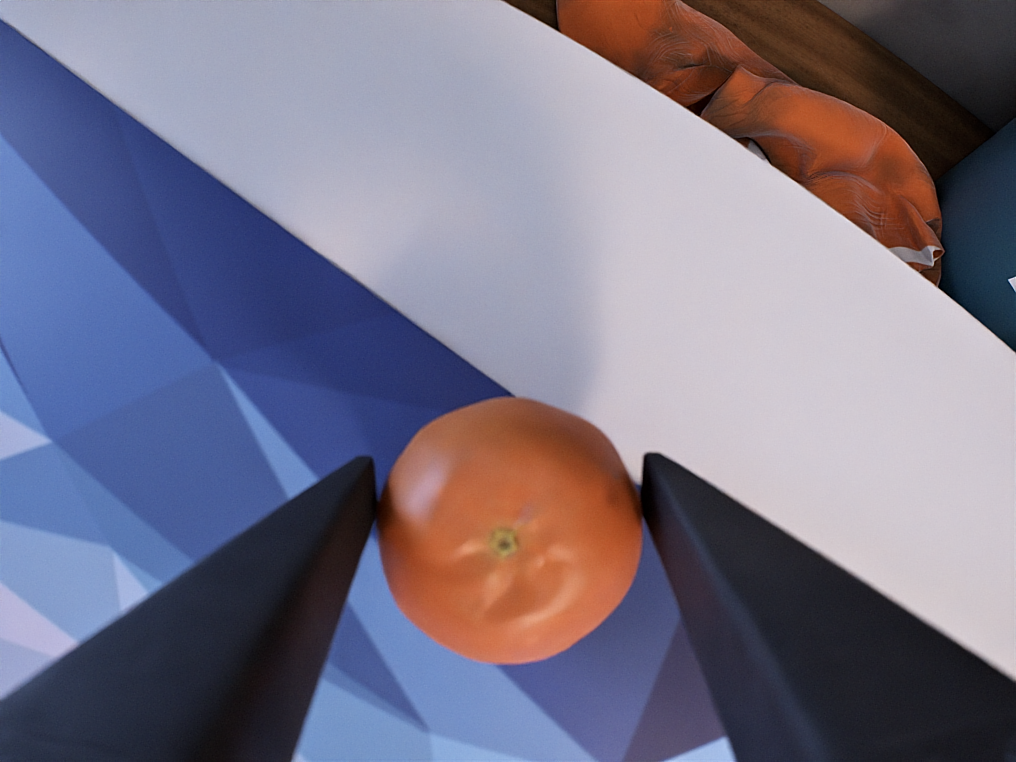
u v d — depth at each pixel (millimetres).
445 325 180
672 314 180
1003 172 418
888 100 599
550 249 184
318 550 101
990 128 599
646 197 186
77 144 191
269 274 182
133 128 191
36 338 180
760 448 174
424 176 188
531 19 197
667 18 571
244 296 181
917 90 601
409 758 160
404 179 188
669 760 159
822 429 175
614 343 179
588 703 162
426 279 183
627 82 193
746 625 80
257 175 189
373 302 180
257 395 176
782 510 171
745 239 184
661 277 182
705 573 96
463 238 185
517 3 619
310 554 98
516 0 619
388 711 162
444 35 196
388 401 175
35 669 163
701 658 96
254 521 170
